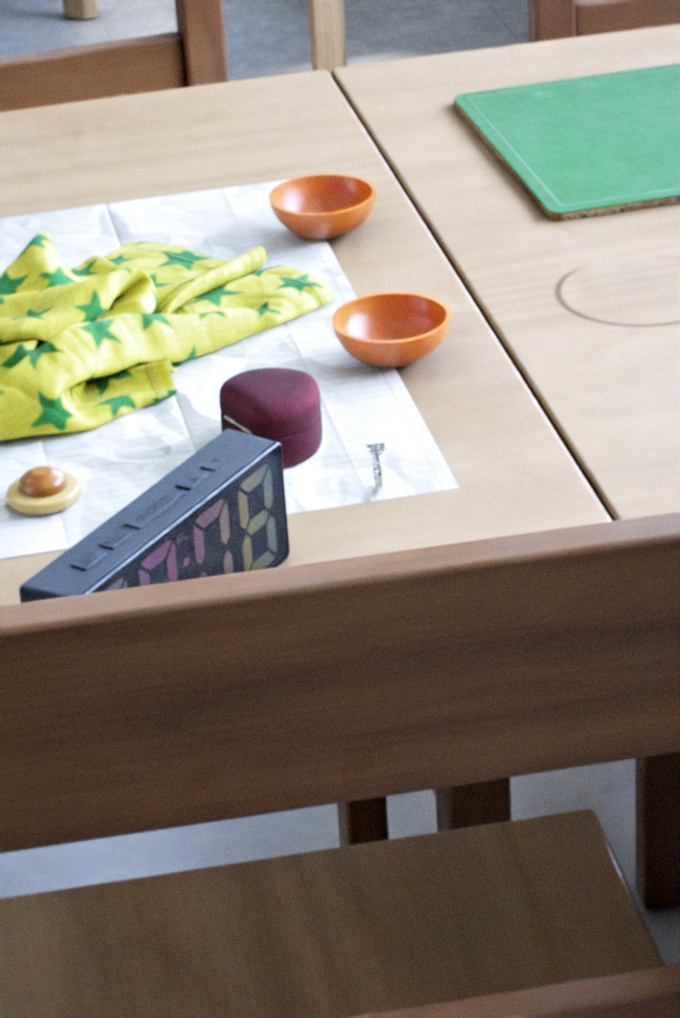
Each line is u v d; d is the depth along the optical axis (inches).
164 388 55.82
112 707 39.74
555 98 68.98
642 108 68.01
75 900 60.43
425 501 51.25
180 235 63.20
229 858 91.31
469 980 57.18
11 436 54.08
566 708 41.19
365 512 51.01
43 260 60.10
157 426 54.63
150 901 60.24
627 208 62.84
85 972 58.16
